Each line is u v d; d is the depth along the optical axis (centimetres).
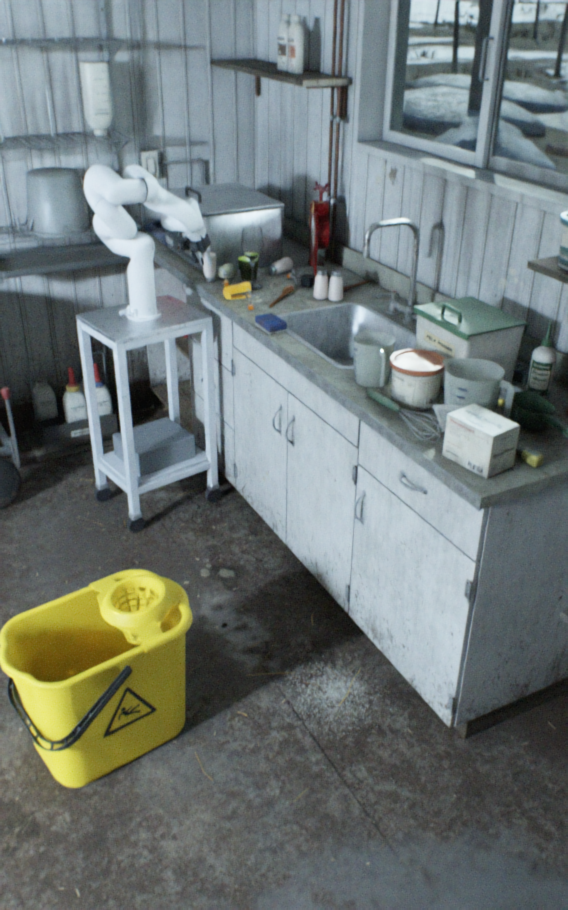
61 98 354.9
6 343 391.5
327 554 289.3
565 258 222.4
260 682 271.2
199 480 377.2
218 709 261.1
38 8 335.5
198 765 242.7
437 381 237.1
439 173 287.5
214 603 304.5
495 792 236.2
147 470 338.1
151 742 244.4
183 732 253.1
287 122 372.2
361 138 327.1
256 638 289.0
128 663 221.6
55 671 246.9
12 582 313.2
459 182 279.5
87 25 347.0
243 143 401.5
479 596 220.7
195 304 345.7
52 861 216.1
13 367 398.3
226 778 239.0
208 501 362.5
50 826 224.9
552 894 210.3
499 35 265.4
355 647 285.8
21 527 343.8
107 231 295.9
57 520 348.5
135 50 360.1
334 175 339.8
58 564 323.0
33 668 241.6
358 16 308.8
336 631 292.6
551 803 233.3
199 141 391.0
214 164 399.1
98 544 334.5
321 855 218.7
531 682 253.4
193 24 366.3
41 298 389.6
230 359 326.1
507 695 250.3
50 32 341.8
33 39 336.9
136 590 242.3
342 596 286.5
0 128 336.7
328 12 325.2
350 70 321.2
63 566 322.0
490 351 242.0
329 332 315.0
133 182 277.0
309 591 311.1
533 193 255.3
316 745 249.6
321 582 299.1
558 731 255.5
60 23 342.0
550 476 209.7
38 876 212.5
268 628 293.4
